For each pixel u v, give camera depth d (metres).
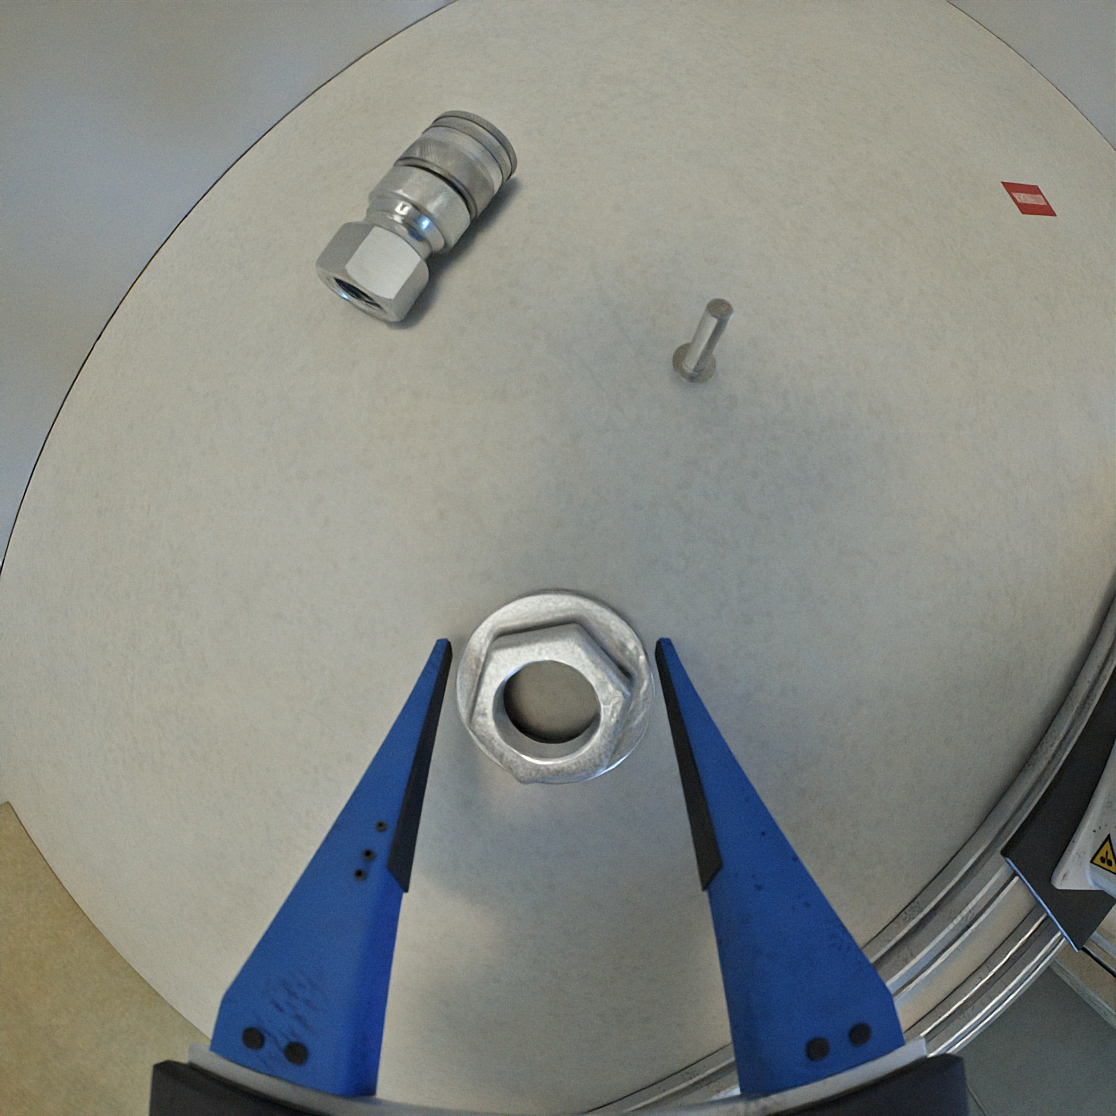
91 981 0.145
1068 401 0.152
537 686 0.168
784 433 0.163
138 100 0.102
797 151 0.162
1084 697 0.138
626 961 0.164
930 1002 0.151
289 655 0.174
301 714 0.174
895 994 0.128
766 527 0.163
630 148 0.167
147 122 0.117
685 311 0.166
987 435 0.156
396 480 0.172
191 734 0.178
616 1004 0.164
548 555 0.168
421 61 0.176
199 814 0.178
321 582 0.173
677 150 0.166
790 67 0.162
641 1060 0.162
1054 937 0.118
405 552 0.171
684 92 0.166
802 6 0.161
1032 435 0.154
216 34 0.102
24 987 0.090
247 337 0.178
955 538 0.157
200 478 0.178
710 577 0.164
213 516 0.178
